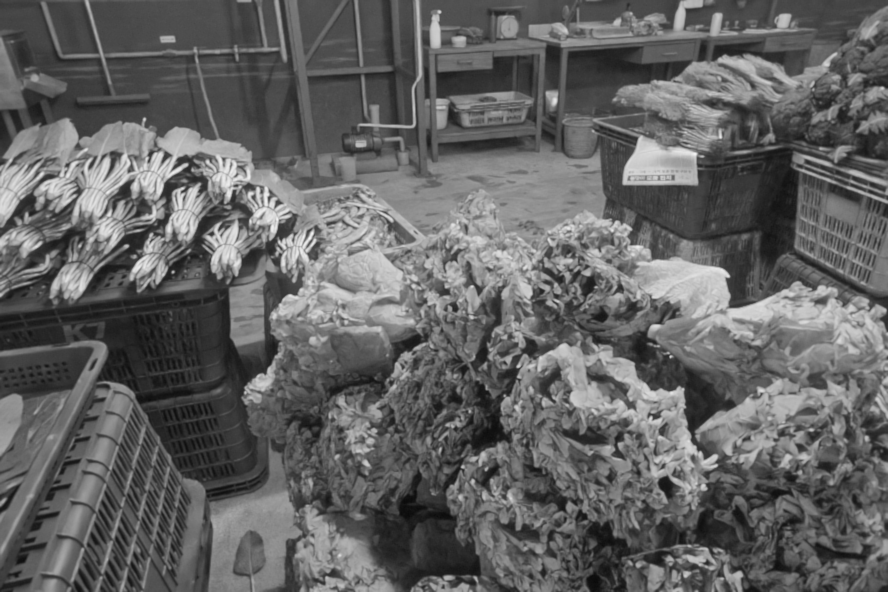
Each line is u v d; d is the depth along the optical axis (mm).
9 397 808
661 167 2163
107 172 1396
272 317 871
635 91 2379
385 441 796
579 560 546
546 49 4941
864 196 1664
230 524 1539
